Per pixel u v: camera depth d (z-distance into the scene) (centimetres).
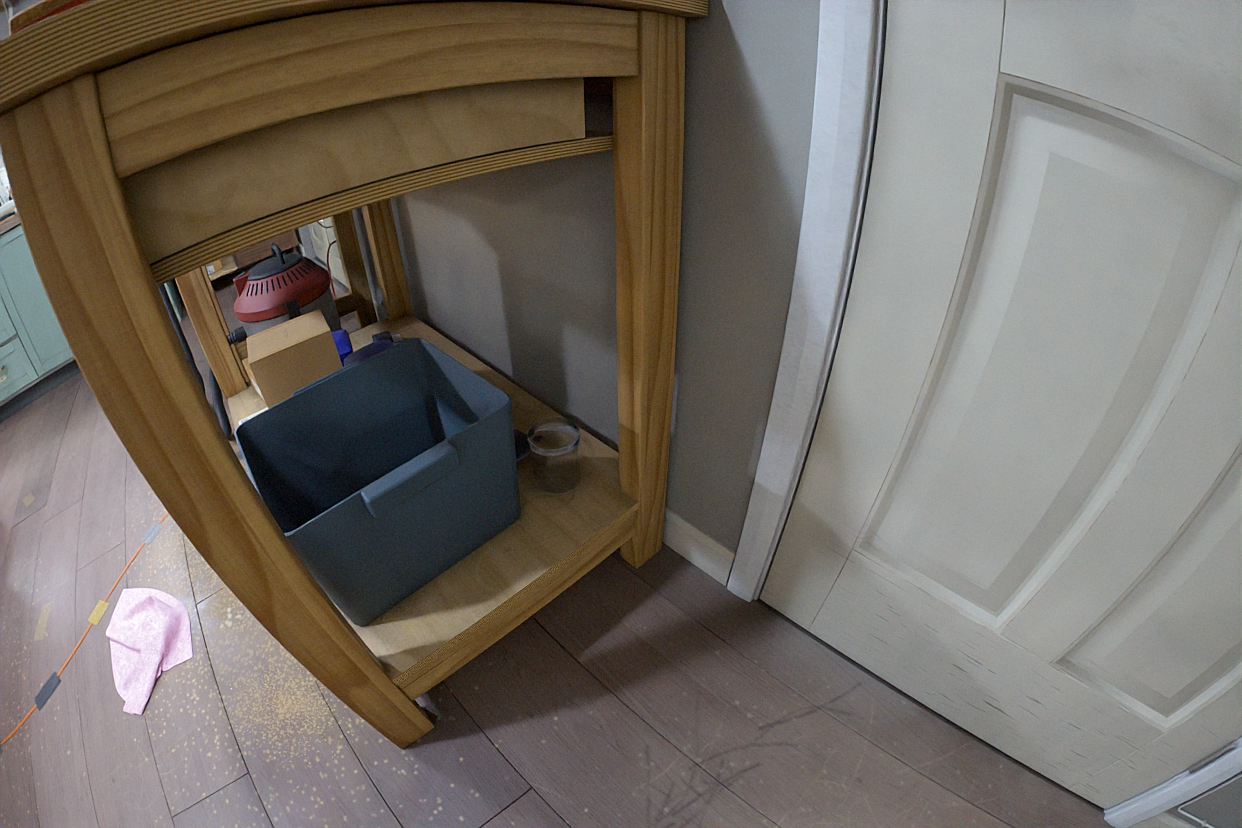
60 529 84.9
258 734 57.7
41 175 13.4
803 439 59.5
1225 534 22.5
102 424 125.6
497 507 68.8
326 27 22.6
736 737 62.4
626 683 70.7
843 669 69.5
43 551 77.6
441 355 72.5
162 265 24.4
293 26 21.1
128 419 22.9
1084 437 33.7
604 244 70.6
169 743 51.6
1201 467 24.0
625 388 66.9
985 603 48.9
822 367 53.3
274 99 22.8
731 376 64.5
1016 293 34.6
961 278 38.0
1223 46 10.6
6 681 45.9
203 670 64.7
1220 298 19.2
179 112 18.8
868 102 36.1
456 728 63.8
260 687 64.6
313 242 240.6
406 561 59.2
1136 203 22.9
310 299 118.5
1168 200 20.5
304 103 24.4
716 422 70.4
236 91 20.8
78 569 76.1
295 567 37.3
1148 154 20.7
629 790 56.7
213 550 30.7
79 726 47.0
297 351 80.5
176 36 15.5
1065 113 24.8
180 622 71.1
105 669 58.6
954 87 30.1
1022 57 24.5
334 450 71.9
